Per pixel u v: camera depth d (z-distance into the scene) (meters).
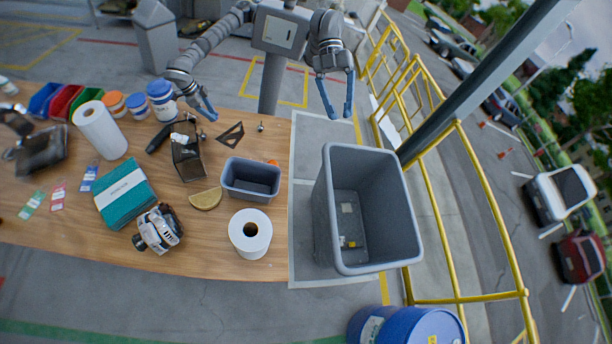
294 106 2.349
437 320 0.886
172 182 0.642
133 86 1.514
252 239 0.490
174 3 1.980
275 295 1.237
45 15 1.181
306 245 1.552
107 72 1.409
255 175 0.757
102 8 1.434
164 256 0.500
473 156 1.282
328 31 0.450
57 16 1.285
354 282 1.524
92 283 0.667
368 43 7.653
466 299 1.080
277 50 1.048
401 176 1.403
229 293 1.110
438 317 0.899
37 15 1.108
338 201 1.720
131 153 0.601
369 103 3.022
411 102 6.131
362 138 2.522
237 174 0.750
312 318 1.238
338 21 0.462
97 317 0.589
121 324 0.650
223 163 0.788
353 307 1.396
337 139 2.339
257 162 0.716
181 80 0.505
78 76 1.195
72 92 0.521
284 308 1.207
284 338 1.080
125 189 0.487
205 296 1.024
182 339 0.795
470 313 2.887
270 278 0.631
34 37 1.003
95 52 1.419
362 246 1.567
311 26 0.458
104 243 0.404
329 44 0.461
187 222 0.600
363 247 1.588
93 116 0.404
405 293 1.623
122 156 0.574
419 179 4.291
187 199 0.642
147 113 0.703
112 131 0.493
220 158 0.793
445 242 1.384
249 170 0.732
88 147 0.502
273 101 1.413
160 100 0.633
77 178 0.432
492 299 0.918
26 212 0.276
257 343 0.990
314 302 1.315
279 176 0.725
